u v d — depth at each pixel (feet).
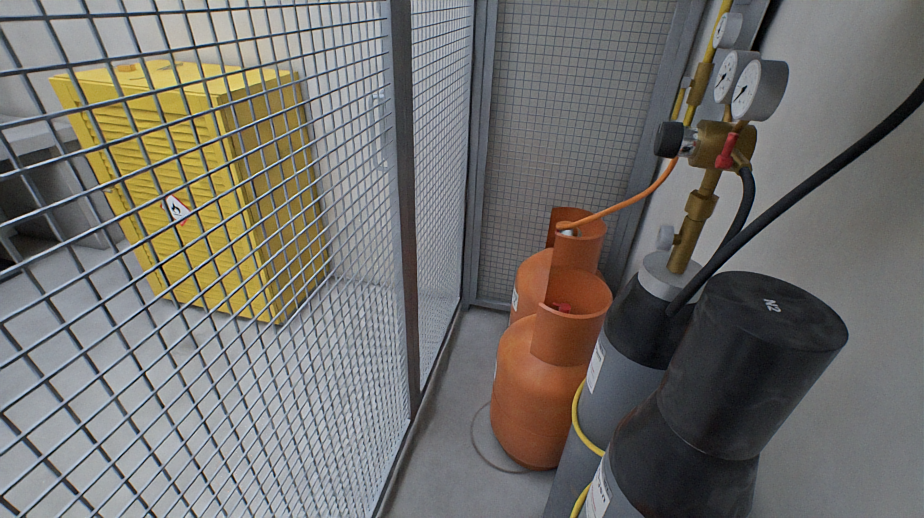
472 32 3.858
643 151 4.118
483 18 3.821
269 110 1.413
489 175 4.890
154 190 4.543
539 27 3.942
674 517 1.276
